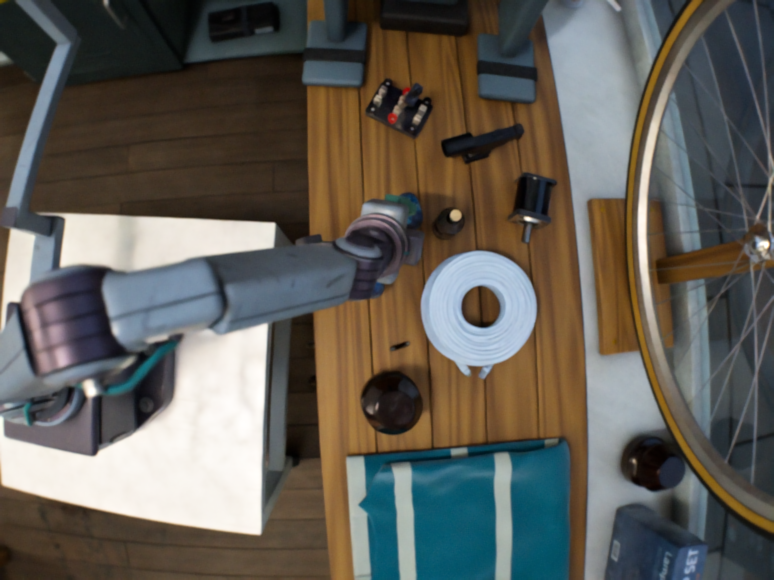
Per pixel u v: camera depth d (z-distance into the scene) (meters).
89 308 0.255
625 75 0.854
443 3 0.780
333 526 0.738
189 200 1.339
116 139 1.347
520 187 0.773
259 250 0.382
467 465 0.719
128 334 0.267
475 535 0.729
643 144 0.701
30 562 1.182
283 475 1.070
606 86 0.848
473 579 0.715
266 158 1.362
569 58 0.851
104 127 1.350
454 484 0.732
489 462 0.720
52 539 1.199
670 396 0.652
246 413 0.813
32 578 1.175
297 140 1.372
